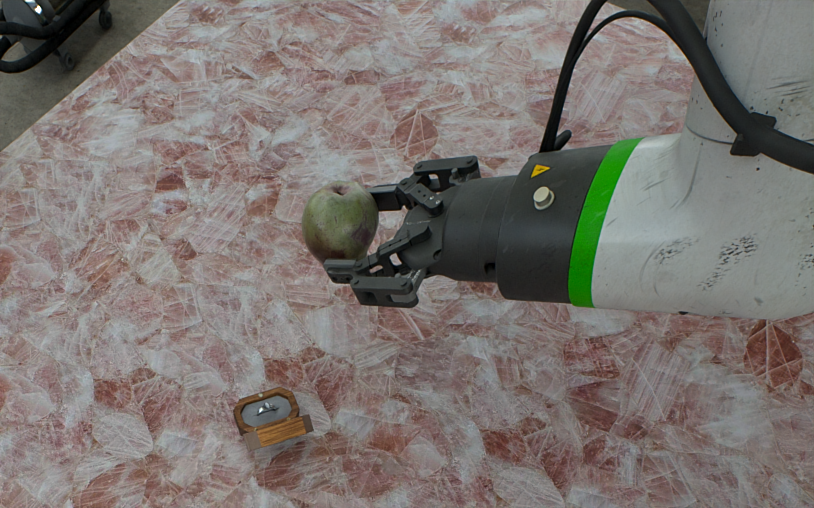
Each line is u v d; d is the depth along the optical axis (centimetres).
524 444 55.2
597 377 57.5
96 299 63.1
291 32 77.5
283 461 55.5
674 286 31.3
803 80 22.2
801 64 21.9
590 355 58.4
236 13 79.3
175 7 80.2
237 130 71.4
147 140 71.4
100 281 64.0
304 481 54.7
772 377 56.8
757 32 22.4
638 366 57.7
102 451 56.6
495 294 61.4
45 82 207.7
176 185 68.6
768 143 22.2
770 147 22.0
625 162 31.2
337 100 72.6
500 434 55.7
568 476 53.9
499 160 68.1
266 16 78.9
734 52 23.5
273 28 77.9
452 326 60.2
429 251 42.2
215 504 54.2
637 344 58.6
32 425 57.9
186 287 63.2
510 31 76.0
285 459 55.6
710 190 27.4
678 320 59.5
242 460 55.7
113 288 63.5
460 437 55.7
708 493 52.9
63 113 73.6
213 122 72.0
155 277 63.9
